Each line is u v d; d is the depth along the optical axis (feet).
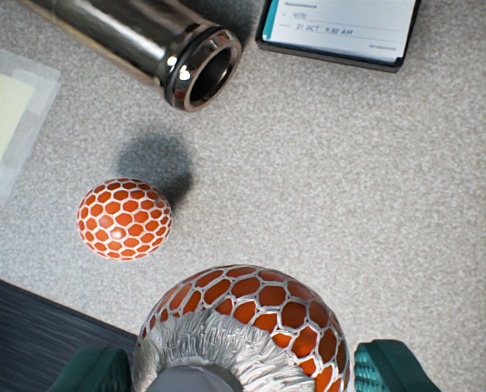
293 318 0.384
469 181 1.055
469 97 1.061
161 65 0.957
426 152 1.070
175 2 0.995
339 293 1.088
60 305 3.763
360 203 1.087
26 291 3.808
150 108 1.166
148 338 0.403
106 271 1.169
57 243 1.189
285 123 1.117
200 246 1.137
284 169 1.114
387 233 1.077
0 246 1.211
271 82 1.125
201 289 0.405
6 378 3.809
